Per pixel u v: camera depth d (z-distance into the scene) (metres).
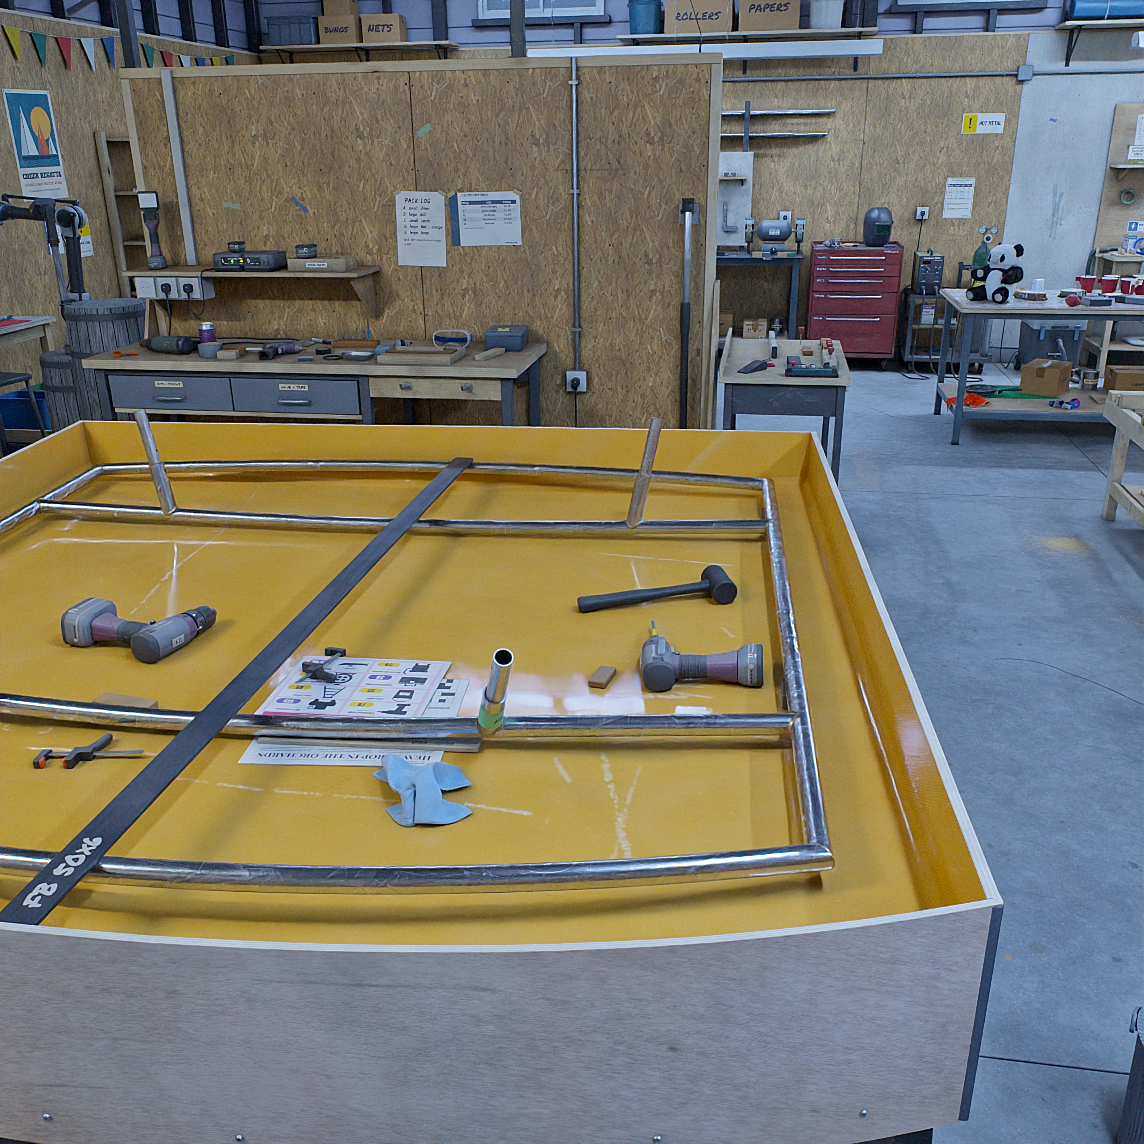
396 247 4.552
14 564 2.303
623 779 1.509
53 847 1.397
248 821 1.446
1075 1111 1.988
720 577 2.059
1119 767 3.076
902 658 1.504
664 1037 1.012
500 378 4.099
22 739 1.648
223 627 2.034
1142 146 7.824
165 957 0.989
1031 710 3.391
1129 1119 1.851
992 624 3.999
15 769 1.570
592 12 8.331
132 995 1.012
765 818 1.401
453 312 4.613
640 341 4.521
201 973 0.992
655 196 4.299
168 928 1.249
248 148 4.507
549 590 2.175
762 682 1.725
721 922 1.220
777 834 1.367
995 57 7.935
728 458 2.749
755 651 1.740
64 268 6.521
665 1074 1.030
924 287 8.045
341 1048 1.013
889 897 1.239
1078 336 7.912
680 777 1.505
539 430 2.776
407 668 1.853
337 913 1.266
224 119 4.480
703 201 4.275
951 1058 1.083
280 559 2.368
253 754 1.604
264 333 4.795
